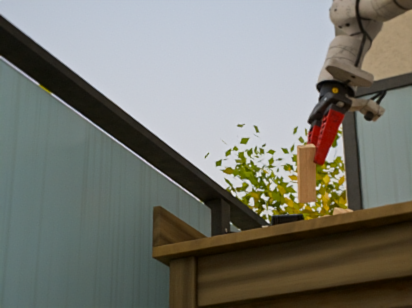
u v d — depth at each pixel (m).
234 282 1.462
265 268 1.446
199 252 1.491
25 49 1.374
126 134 1.627
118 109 1.571
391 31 3.091
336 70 1.716
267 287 1.433
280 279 1.427
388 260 1.359
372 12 1.755
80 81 1.481
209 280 1.484
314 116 1.776
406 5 1.701
